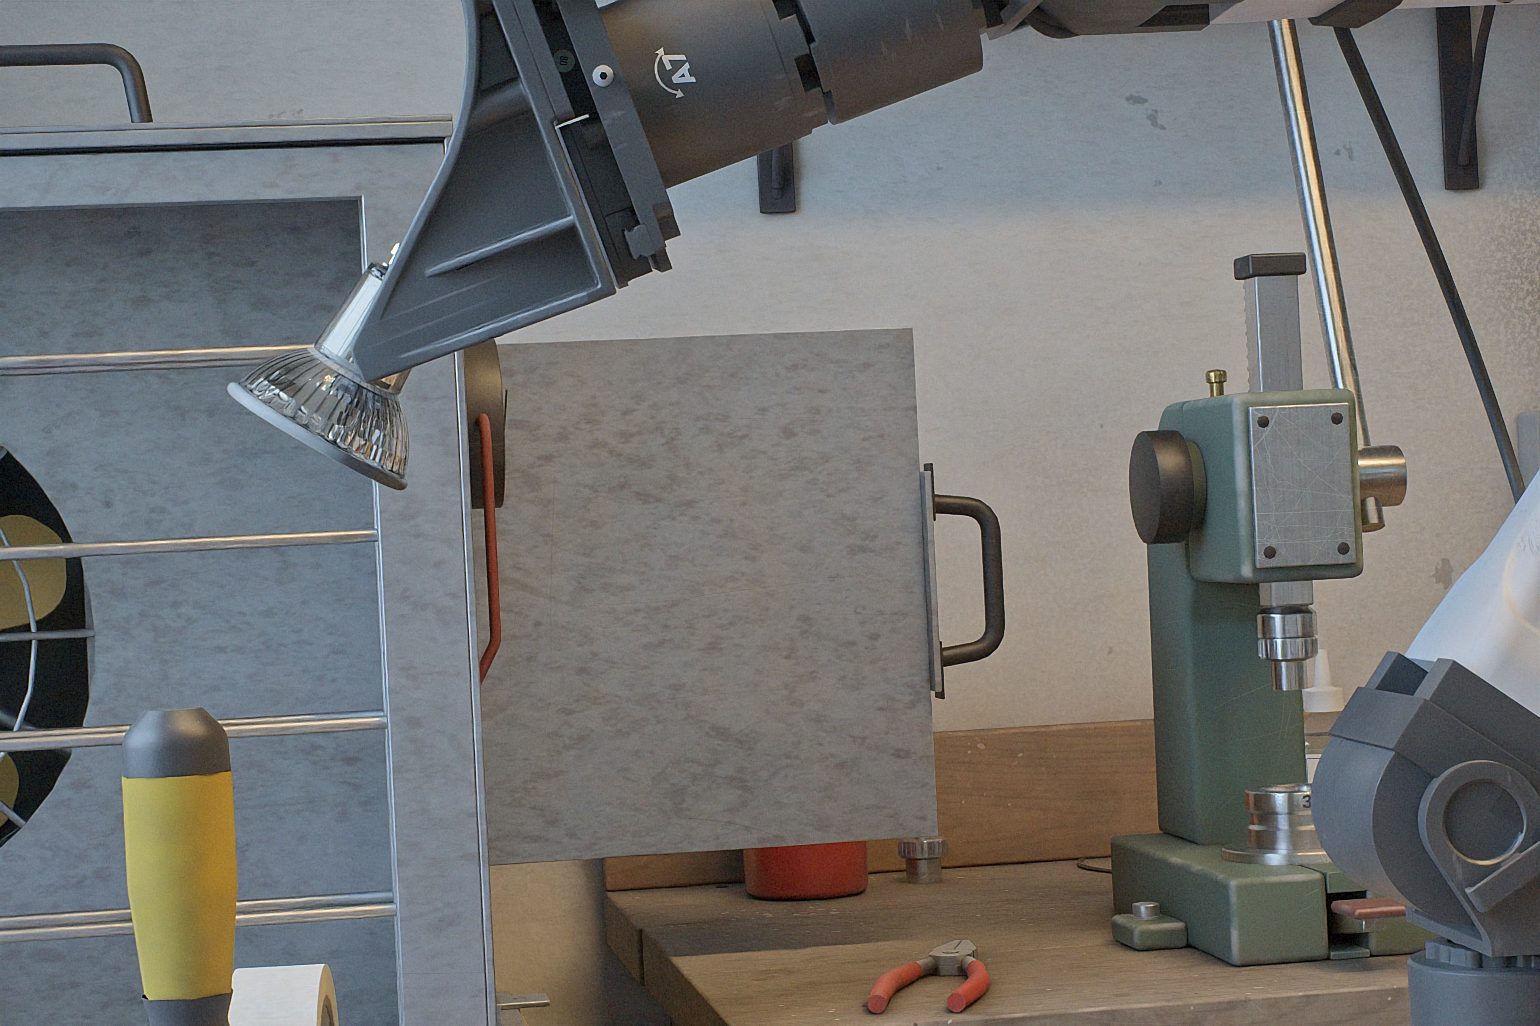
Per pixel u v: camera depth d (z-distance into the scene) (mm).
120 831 1465
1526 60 2114
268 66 1982
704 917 1835
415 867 1292
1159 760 1751
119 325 1467
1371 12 912
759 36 876
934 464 2048
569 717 1628
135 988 1466
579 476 1629
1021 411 2057
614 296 2015
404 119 1290
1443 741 884
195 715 848
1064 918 1751
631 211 941
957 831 2021
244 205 1476
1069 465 2062
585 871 2010
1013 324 2057
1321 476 1584
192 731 843
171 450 1470
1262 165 2085
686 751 1637
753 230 2030
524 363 1625
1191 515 1631
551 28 897
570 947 2008
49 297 1462
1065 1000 1463
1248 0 898
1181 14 936
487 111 866
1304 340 2088
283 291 1479
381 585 1291
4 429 1458
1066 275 2063
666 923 1816
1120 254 2069
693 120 880
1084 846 2034
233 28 1979
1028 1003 1460
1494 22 2111
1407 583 2098
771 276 2032
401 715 1292
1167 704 1729
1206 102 2079
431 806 1293
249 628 1475
